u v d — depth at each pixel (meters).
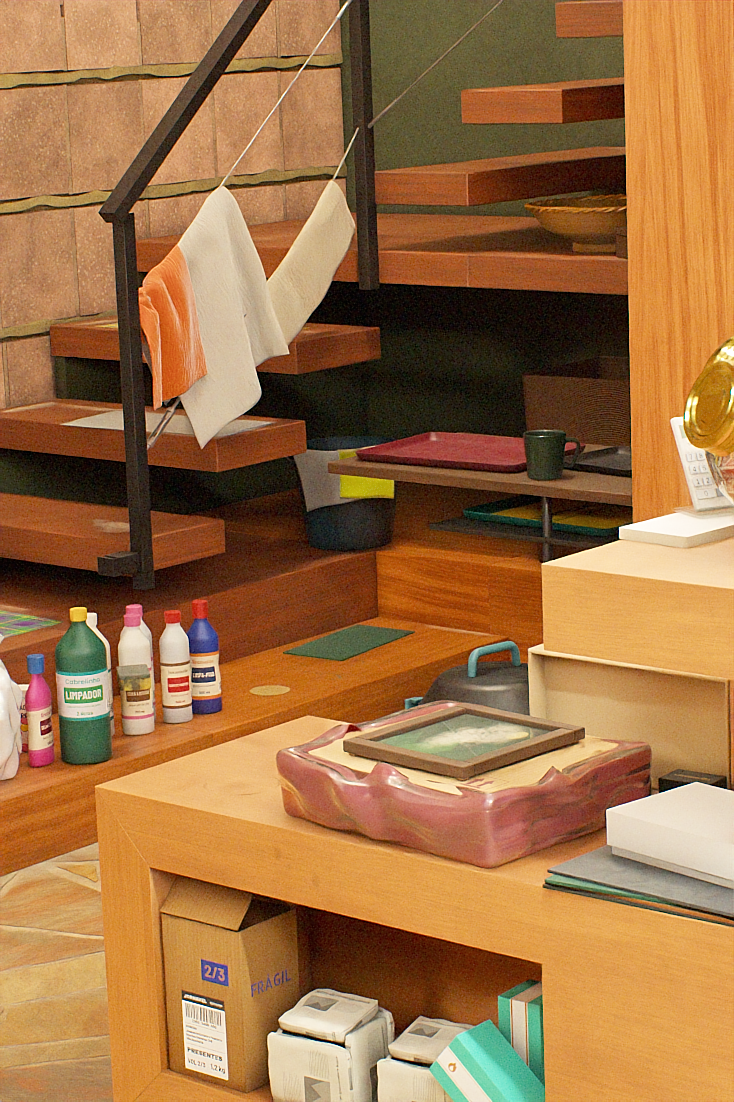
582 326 7.305
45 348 6.930
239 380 6.151
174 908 3.737
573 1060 3.296
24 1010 4.608
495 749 3.513
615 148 7.062
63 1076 4.314
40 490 6.909
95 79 6.987
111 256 7.080
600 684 3.724
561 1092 3.318
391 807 3.421
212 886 3.723
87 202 6.991
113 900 3.796
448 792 3.380
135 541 6.016
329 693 6.045
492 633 6.551
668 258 4.728
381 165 7.663
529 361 7.443
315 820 3.544
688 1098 3.191
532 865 3.360
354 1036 3.594
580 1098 3.300
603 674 3.718
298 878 3.549
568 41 7.171
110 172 7.044
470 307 7.544
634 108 4.720
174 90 7.191
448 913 3.387
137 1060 3.822
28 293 6.871
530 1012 3.466
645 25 4.675
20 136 6.797
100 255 7.048
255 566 6.609
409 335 7.706
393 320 7.735
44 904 5.154
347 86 7.693
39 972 4.788
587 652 3.172
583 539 5.501
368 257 6.497
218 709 5.917
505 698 5.275
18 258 6.834
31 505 6.534
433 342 7.653
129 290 5.898
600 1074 3.272
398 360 7.749
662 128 4.689
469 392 7.600
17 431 6.647
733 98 4.586
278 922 3.724
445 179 6.343
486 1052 3.437
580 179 6.637
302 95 7.579
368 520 6.736
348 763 3.522
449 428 7.670
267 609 6.461
